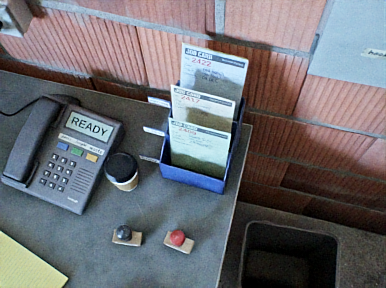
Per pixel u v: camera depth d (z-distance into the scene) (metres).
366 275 1.682
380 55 0.667
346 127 1.059
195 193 1.027
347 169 1.263
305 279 1.677
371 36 0.637
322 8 0.732
